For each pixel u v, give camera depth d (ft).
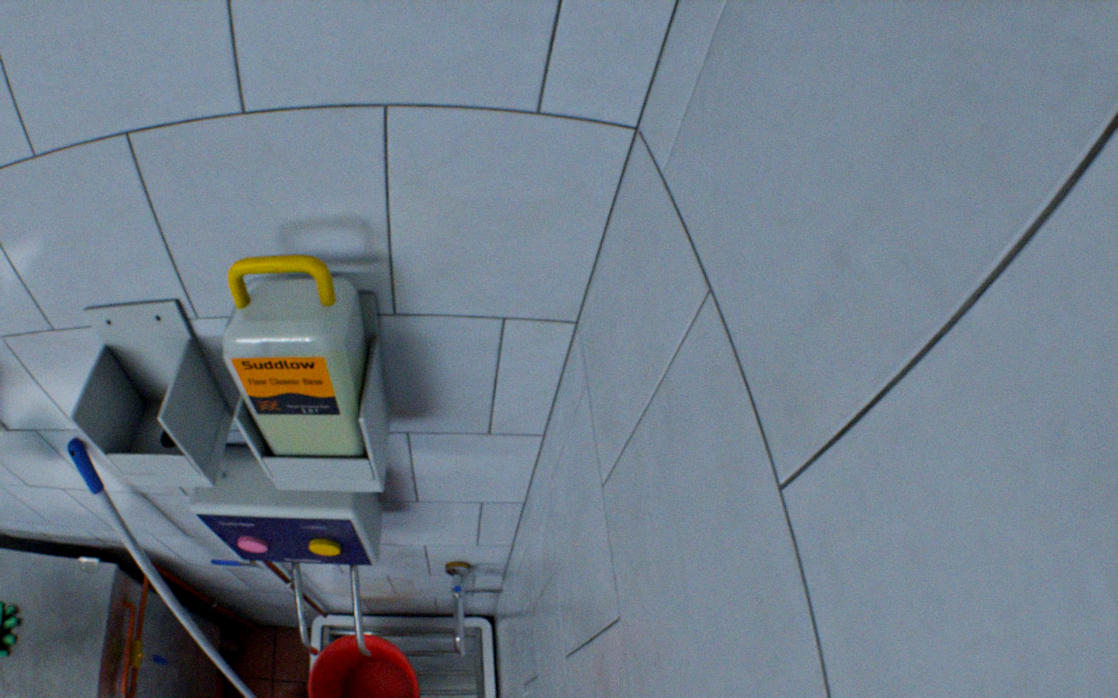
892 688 0.358
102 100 0.648
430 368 1.680
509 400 1.888
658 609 0.903
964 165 0.277
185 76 0.690
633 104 0.950
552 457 1.948
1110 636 0.175
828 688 0.448
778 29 0.474
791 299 0.530
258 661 4.970
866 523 0.416
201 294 1.225
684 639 0.789
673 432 0.863
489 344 1.611
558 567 1.805
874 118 0.361
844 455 0.450
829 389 0.473
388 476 2.304
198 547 2.943
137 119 0.727
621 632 1.109
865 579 0.412
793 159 0.497
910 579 0.357
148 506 2.353
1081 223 0.191
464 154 1.026
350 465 1.521
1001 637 0.260
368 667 4.450
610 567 1.198
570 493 1.634
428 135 0.969
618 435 1.161
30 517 2.349
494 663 5.049
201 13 0.586
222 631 5.019
